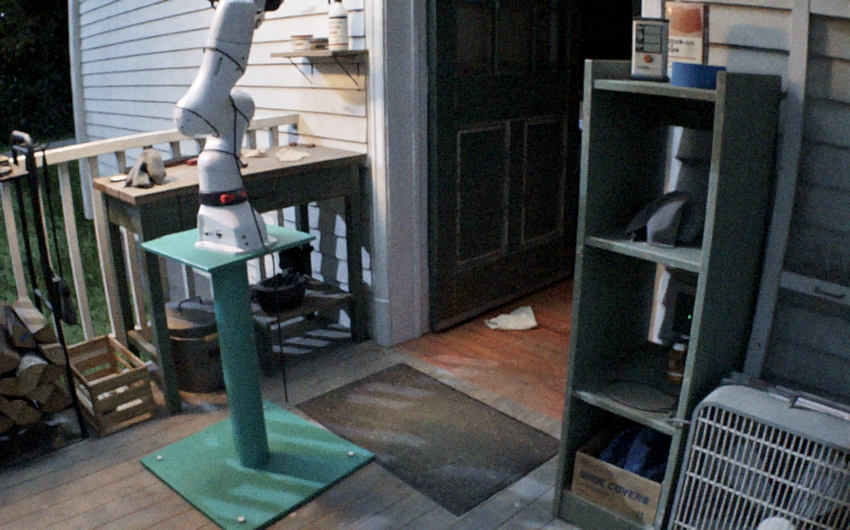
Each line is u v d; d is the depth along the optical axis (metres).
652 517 1.523
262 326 2.455
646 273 1.734
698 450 1.381
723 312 1.396
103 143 2.248
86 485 1.815
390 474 1.936
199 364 2.331
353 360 2.640
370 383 2.450
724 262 1.325
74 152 2.176
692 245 1.399
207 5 3.178
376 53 2.370
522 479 1.903
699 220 1.382
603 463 1.588
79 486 1.806
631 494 1.551
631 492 1.550
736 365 1.577
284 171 2.293
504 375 2.512
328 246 2.893
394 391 2.394
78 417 2.028
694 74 1.221
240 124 1.644
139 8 3.831
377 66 2.383
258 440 1.908
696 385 1.381
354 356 2.673
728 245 1.321
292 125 2.871
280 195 2.336
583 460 1.629
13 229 2.091
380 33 2.331
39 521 1.628
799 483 1.201
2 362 1.766
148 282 2.057
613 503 1.596
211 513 1.719
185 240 1.738
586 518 1.665
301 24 2.662
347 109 2.575
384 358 2.656
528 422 2.198
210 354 2.341
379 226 2.597
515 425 2.171
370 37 2.362
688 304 1.737
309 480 1.879
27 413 1.857
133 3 3.877
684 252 1.352
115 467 1.915
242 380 1.827
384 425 2.180
